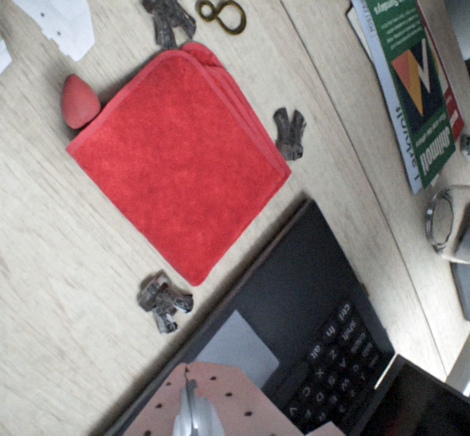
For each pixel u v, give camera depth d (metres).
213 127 0.200
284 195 0.242
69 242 0.174
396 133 0.295
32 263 0.165
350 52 0.263
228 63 0.211
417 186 0.317
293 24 0.235
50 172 0.166
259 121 0.221
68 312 0.176
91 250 0.180
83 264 0.179
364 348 0.286
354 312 0.274
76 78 0.149
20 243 0.161
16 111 0.154
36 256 0.166
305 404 0.256
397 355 0.312
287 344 0.241
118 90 0.180
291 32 0.233
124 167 0.176
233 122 0.207
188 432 0.083
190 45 0.195
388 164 0.298
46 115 0.162
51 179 0.167
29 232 0.163
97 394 0.187
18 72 0.152
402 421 0.263
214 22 0.203
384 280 0.310
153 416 0.069
